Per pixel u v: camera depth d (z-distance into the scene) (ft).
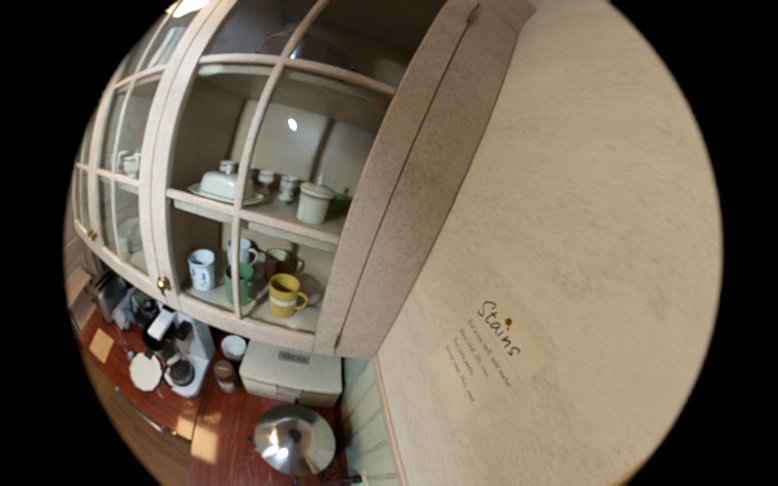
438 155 0.961
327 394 1.970
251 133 0.703
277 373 1.835
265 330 1.222
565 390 0.310
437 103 0.830
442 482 0.457
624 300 0.245
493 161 0.846
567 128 0.451
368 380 1.576
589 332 0.317
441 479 0.473
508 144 0.757
